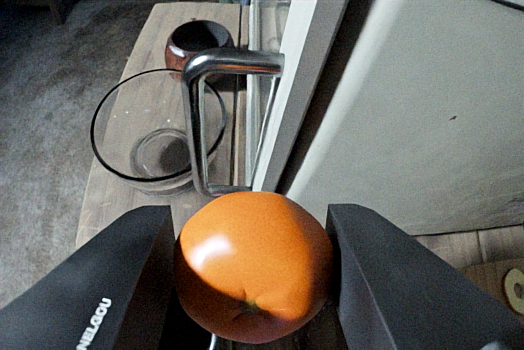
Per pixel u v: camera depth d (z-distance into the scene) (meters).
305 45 0.089
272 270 0.075
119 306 0.055
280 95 0.116
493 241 0.316
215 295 0.076
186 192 0.291
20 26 1.525
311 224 0.086
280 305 0.077
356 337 0.067
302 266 0.076
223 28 0.338
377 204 0.203
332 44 0.091
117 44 1.504
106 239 0.077
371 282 0.065
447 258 0.295
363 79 0.100
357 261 0.072
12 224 0.925
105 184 0.280
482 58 0.084
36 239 0.924
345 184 0.173
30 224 0.946
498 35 0.074
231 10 0.456
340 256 0.086
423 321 0.051
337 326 0.247
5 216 0.933
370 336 0.059
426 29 0.078
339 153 0.143
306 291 0.076
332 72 0.105
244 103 0.356
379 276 0.067
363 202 0.199
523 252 0.314
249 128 0.283
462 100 0.106
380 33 0.082
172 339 0.215
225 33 0.345
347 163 0.152
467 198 0.205
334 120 0.122
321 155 0.145
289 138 0.135
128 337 0.052
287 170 0.172
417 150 0.141
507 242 0.318
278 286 0.075
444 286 0.061
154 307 0.073
